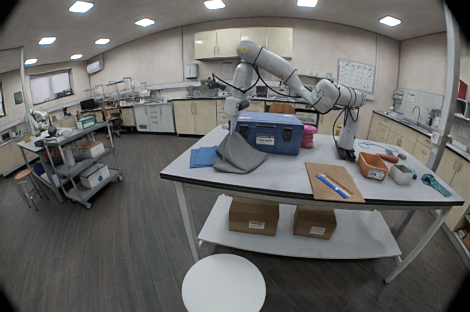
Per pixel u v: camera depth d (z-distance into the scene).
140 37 3.468
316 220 0.959
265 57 0.493
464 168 0.685
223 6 2.238
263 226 1.033
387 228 0.945
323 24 2.468
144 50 3.626
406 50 1.866
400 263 0.654
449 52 0.321
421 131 1.485
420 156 1.490
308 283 0.910
